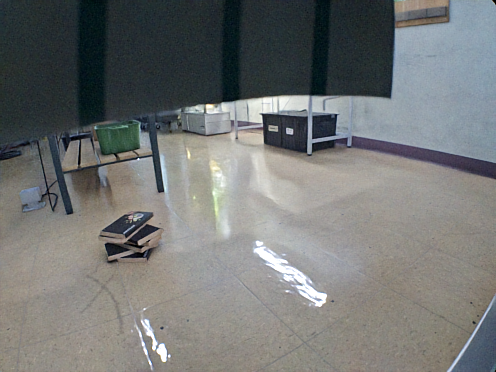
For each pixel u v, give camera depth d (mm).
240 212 1217
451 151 1694
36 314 615
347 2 110
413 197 1264
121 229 854
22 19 52
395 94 1970
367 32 112
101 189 1622
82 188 1663
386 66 119
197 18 83
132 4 68
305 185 1510
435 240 880
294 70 118
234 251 920
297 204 1268
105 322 613
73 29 60
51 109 66
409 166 1782
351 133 2382
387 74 121
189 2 80
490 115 1406
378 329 558
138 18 71
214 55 91
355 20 111
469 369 216
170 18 78
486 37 1291
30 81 60
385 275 738
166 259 886
